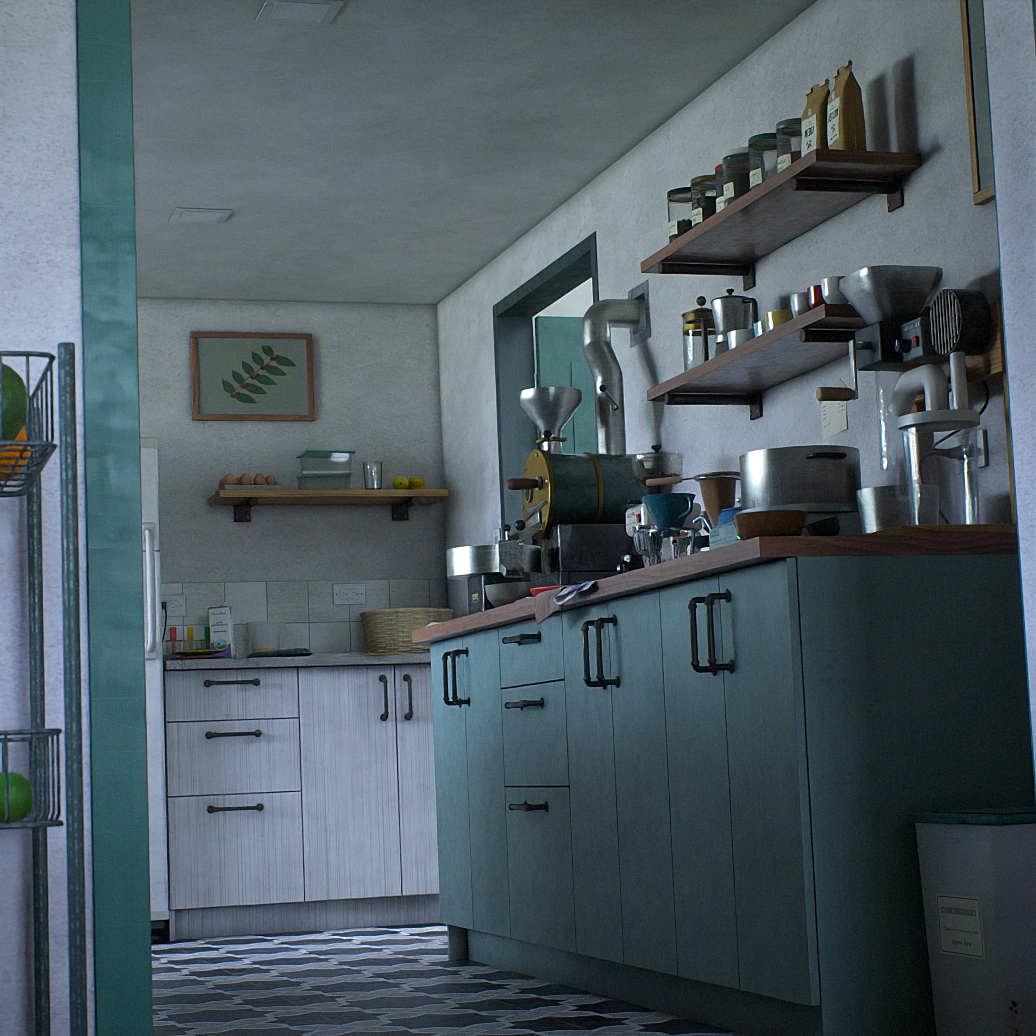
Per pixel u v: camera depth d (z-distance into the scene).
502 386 7.372
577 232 6.600
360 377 8.018
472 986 5.248
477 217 6.850
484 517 7.561
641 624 4.473
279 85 5.443
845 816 3.764
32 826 1.931
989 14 2.917
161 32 5.017
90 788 2.345
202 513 7.786
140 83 5.381
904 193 4.587
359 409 8.003
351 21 4.996
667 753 4.342
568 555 5.727
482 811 5.580
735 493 5.143
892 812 3.792
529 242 7.055
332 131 5.856
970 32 4.286
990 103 2.916
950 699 3.851
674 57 5.352
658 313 5.957
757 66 5.311
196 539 7.768
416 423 8.061
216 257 7.239
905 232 4.584
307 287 7.749
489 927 5.527
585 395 7.408
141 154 5.999
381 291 7.865
